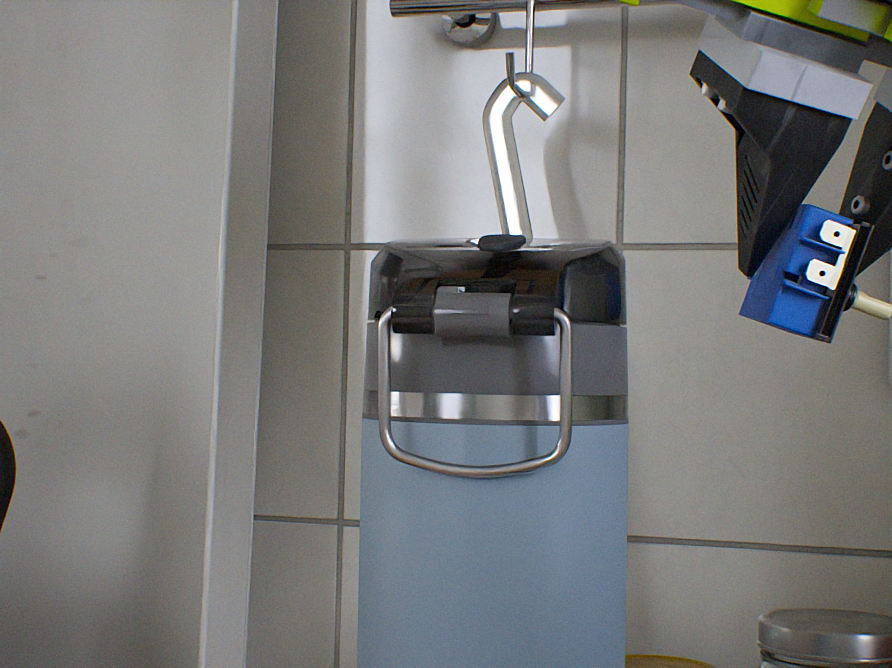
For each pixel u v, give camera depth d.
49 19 0.834
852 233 0.456
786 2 0.433
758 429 0.762
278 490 0.837
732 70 0.440
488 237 0.464
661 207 0.780
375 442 0.438
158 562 0.789
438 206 0.815
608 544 0.433
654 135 0.782
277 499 0.837
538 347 0.420
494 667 0.417
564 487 0.422
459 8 0.766
